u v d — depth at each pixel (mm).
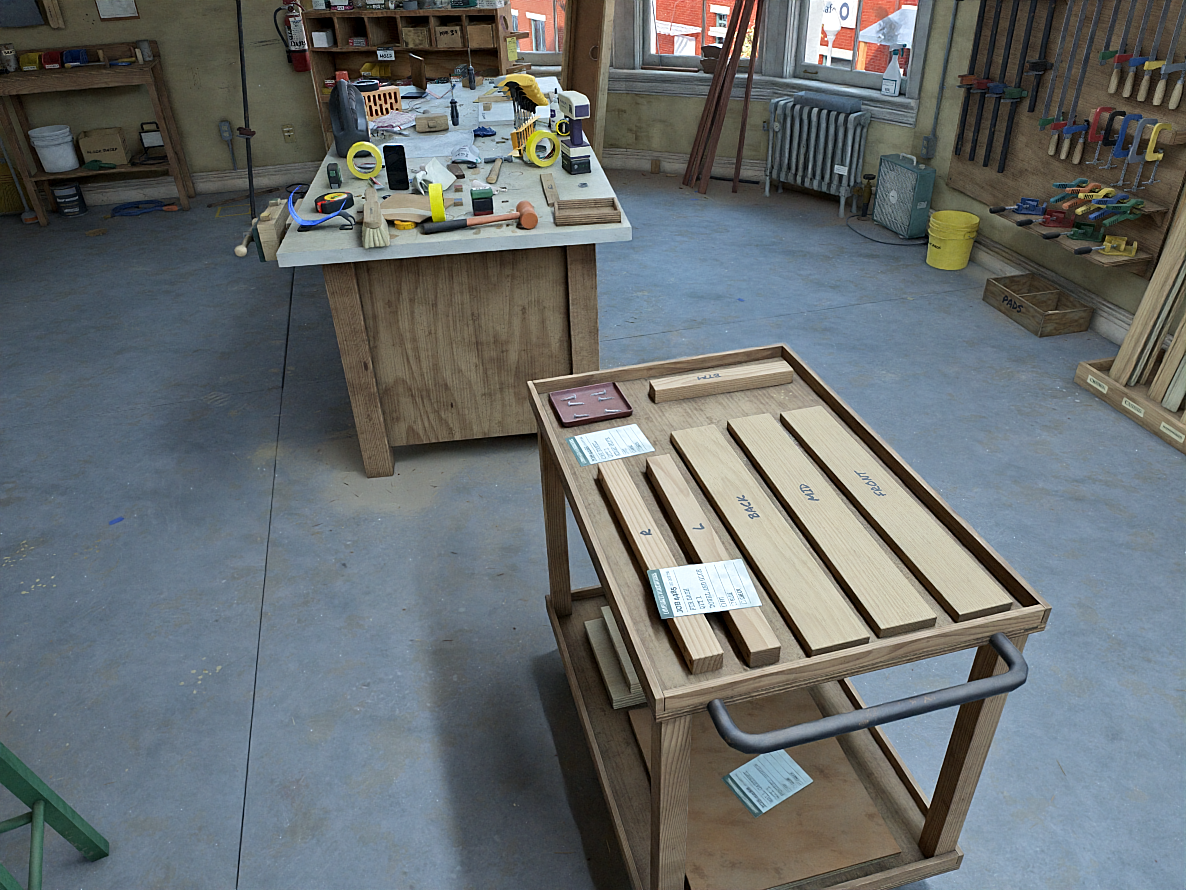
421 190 2773
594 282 2689
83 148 5379
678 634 1228
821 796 1694
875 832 1626
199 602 2476
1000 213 3871
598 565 1370
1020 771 1926
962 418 3178
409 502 2850
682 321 3953
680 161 5882
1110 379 3215
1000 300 3917
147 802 1930
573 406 1809
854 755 1797
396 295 2666
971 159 4291
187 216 5509
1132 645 2226
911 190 4608
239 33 5298
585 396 1843
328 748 2039
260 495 2910
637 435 1712
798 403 1798
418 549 2646
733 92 5512
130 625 2406
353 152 2930
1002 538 2601
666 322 3949
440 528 2729
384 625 2376
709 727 1841
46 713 2151
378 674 2228
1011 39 3885
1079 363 3334
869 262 4483
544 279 2700
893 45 4673
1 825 1656
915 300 4067
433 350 2782
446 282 2664
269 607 2450
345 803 1914
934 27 4476
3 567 2634
